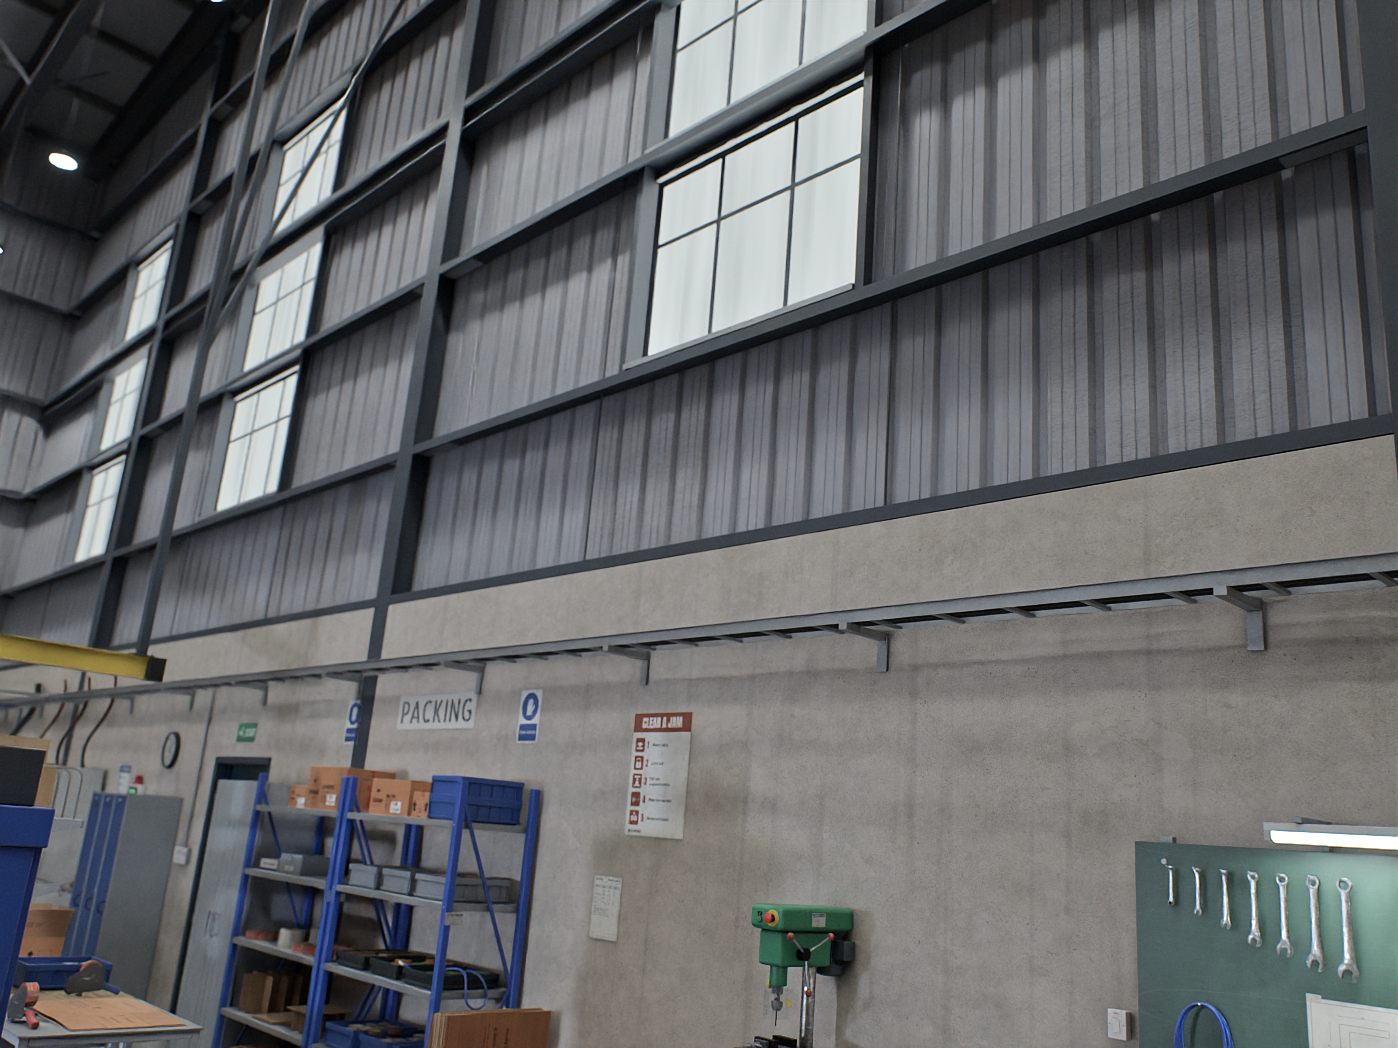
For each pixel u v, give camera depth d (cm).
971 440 502.6
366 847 676.2
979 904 425.1
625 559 624.5
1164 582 376.5
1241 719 374.0
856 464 547.5
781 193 634.7
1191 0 475.8
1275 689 368.7
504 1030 550.7
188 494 1214.2
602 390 693.3
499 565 750.0
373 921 719.3
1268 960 346.4
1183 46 473.3
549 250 804.3
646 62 767.5
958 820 439.8
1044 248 497.4
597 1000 558.3
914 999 435.0
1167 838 378.2
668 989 526.5
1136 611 408.5
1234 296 431.6
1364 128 392.6
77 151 1786.9
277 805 775.2
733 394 623.7
